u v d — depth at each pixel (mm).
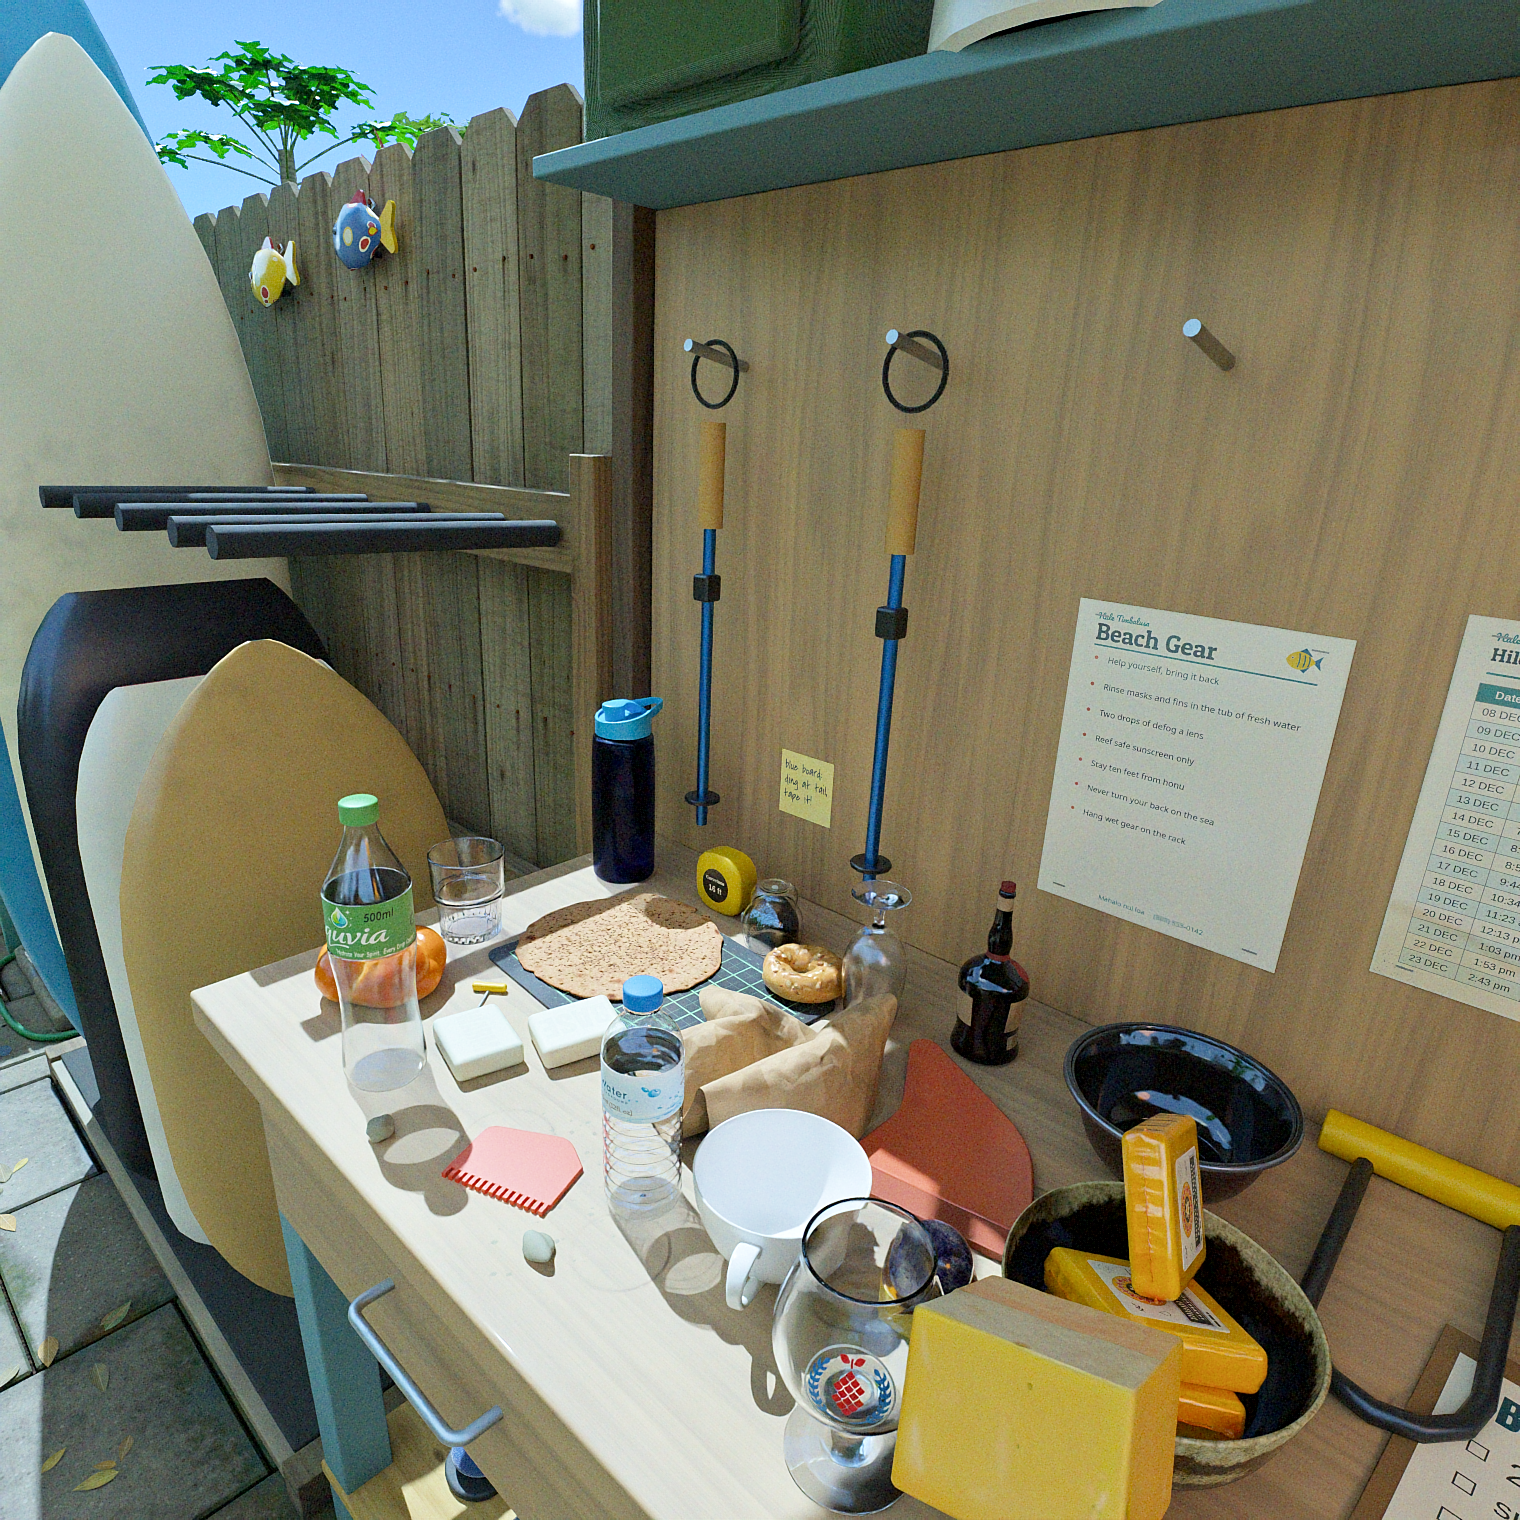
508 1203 663
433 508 1421
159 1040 1268
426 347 1488
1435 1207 689
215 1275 1491
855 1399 433
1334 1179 715
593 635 1213
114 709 1339
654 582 1188
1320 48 545
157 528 1153
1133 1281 511
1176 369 728
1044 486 821
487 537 1133
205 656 1576
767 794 1132
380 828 1466
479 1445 681
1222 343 702
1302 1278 610
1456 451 620
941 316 851
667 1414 522
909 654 953
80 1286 1534
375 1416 1090
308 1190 833
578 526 1187
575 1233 641
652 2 798
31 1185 1731
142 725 1363
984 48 612
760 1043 793
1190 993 828
